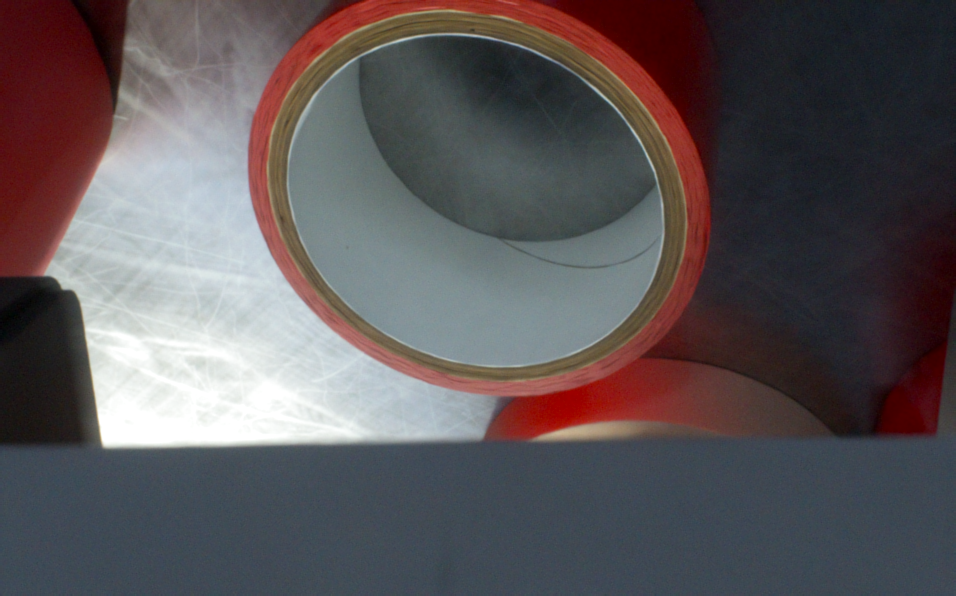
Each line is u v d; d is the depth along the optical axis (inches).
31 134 9.25
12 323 3.83
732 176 10.07
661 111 7.75
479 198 10.83
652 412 10.90
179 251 12.14
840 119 9.51
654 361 11.50
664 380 11.25
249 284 12.21
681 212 8.21
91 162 10.59
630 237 10.05
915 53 9.02
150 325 12.95
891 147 9.56
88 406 4.36
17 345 3.75
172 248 12.14
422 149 10.64
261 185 8.93
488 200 10.82
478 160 10.57
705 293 10.92
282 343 12.64
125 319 12.98
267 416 13.46
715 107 8.88
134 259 12.36
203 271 12.24
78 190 10.34
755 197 10.15
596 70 7.68
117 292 12.74
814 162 9.80
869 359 10.96
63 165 9.79
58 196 9.75
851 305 10.62
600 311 9.47
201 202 11.65
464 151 10.54
